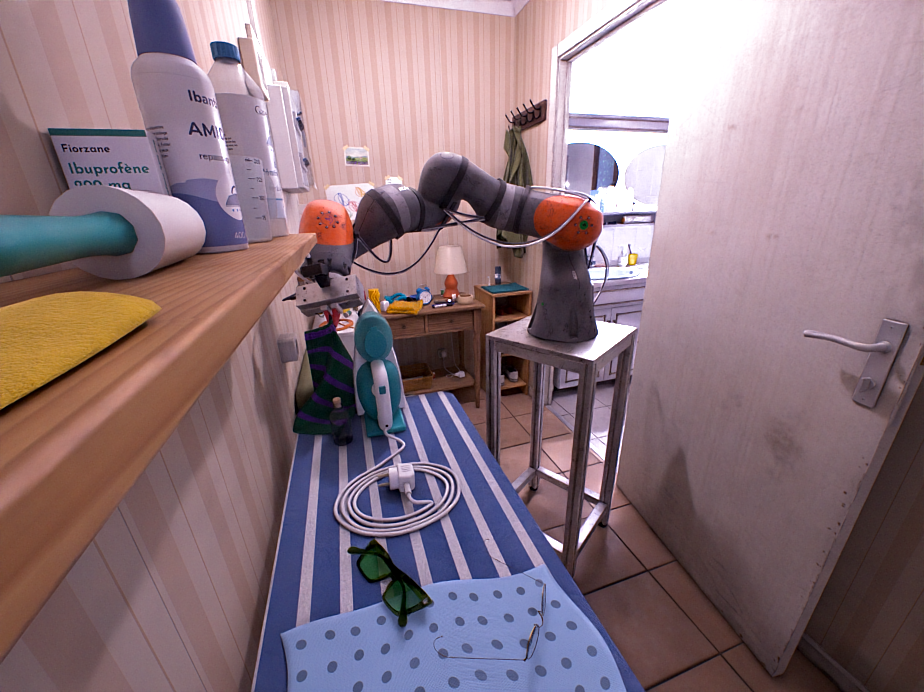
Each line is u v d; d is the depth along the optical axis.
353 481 0.642
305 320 1.541
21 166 0.232
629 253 3.059
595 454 2.068
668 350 1.376
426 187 1.047
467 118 2.338
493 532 0.537
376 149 2.240
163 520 0.333
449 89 2.253
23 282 0.201
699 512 1.291
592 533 1.568
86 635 0.231
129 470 0.066
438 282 2.638
